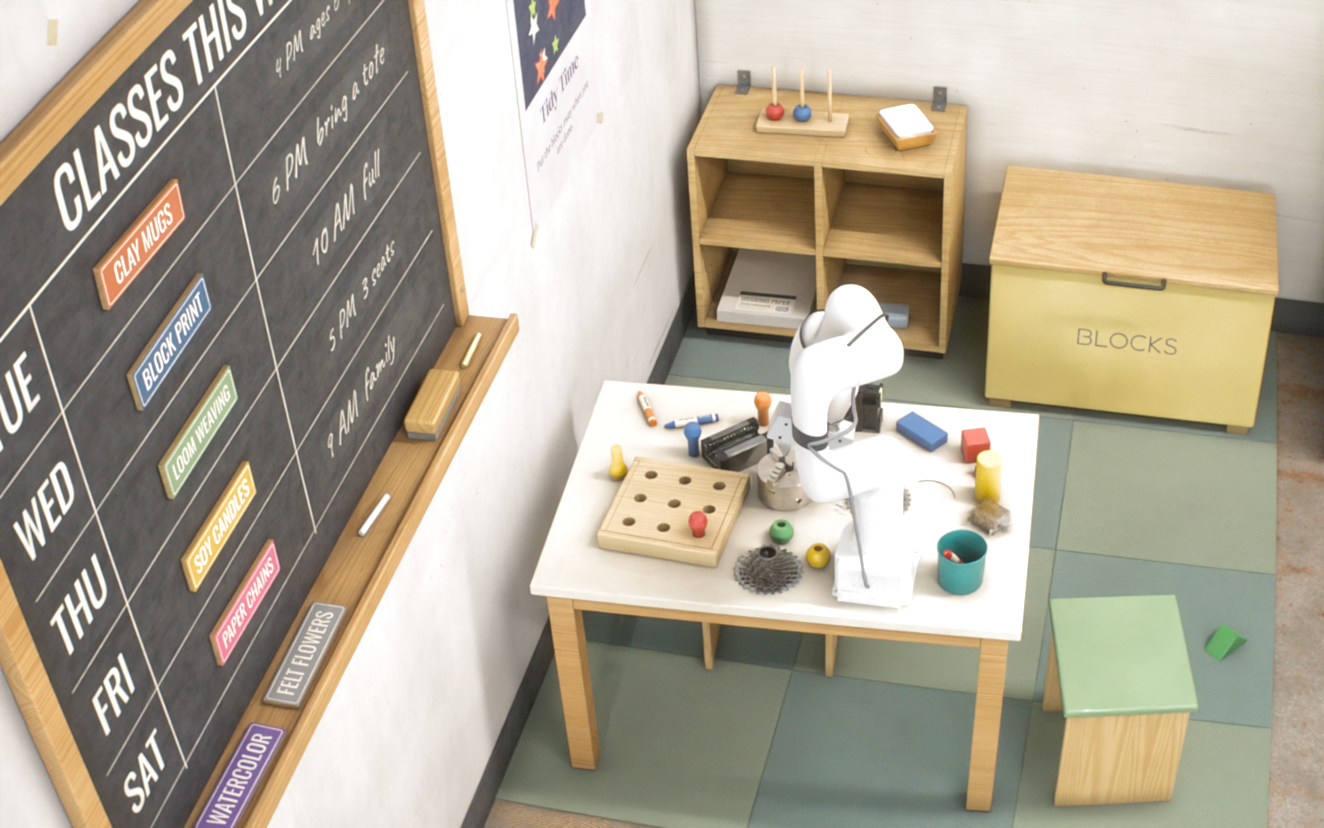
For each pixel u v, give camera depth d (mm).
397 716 2867
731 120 4199
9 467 1709
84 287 1811
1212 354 3937
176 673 2092
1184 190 4094
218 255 2092
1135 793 3259
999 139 4236
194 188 2016
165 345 1976
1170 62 3994
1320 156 4030
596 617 3752
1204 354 3943
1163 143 4125
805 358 2783
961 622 2988
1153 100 4065
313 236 2342
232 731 2252
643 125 3911
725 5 4203
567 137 3397
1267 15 3855
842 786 3366
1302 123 3993
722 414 3442
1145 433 4086
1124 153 4169
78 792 1867
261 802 2151
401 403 2705
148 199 1918
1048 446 4073
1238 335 3889
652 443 3389
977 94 4178
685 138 4284
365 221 2500
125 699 1975
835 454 2899
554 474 3563
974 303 4505
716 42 4270
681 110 4217
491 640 3292
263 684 2320
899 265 4516
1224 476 3955
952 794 3331
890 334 2809
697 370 4364
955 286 4349
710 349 4424
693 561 3131
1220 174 4133
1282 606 3639
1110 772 3223
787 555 3119
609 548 3174
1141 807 3267
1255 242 3919
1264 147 4058
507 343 2862
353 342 2508
